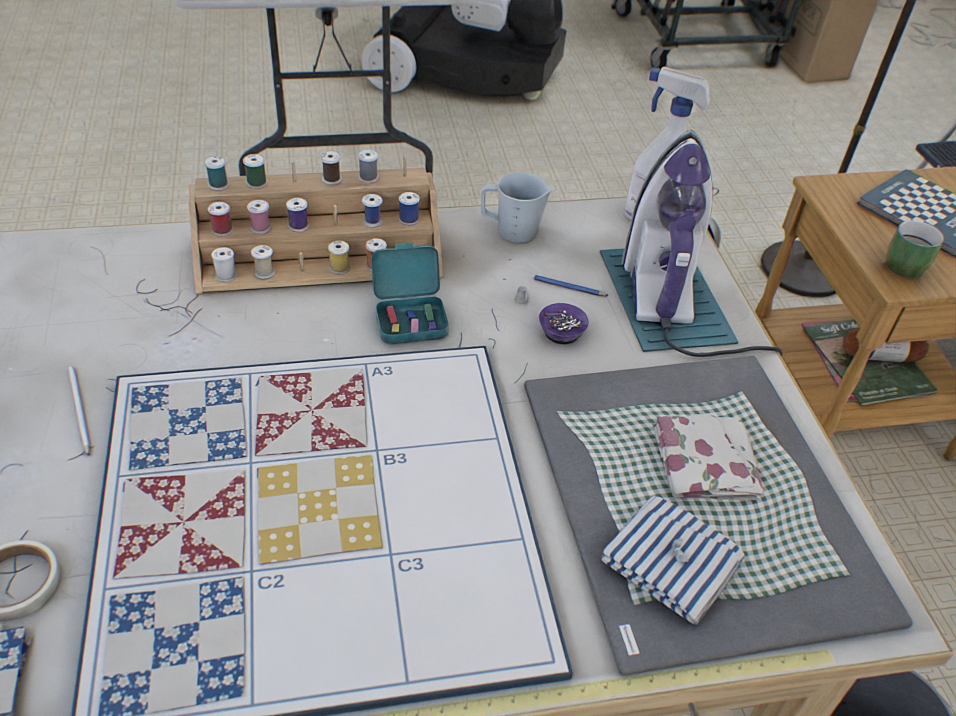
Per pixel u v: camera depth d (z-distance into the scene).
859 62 3.839
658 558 1.060
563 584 1.077
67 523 1.097
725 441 1.204
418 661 0.986
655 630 1.028
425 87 3.491
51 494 1.125
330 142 2.800
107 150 3.068
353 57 3.624
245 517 1.103
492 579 1.062
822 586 1.081
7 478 1.138
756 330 1.413
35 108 3.222
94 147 3.075
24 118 3.173
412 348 1.341
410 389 1.267
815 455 1.241
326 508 1.116
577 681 0.994
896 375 2.249
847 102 3.593
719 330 1.402
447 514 1.123
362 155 1.420
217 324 1.353
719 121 3.437
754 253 2.876
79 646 0.990
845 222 2.012
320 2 2.333
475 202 2.983
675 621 1.037
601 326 1.399
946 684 1.888
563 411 1.252
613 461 1.195
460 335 1.367
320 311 1.386
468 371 1.298
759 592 1.068
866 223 2.014
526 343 1.363
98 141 3.102
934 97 3.659
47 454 1.168
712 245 1.559
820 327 2.358
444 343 1.353
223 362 1.299
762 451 1.222
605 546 1.102
